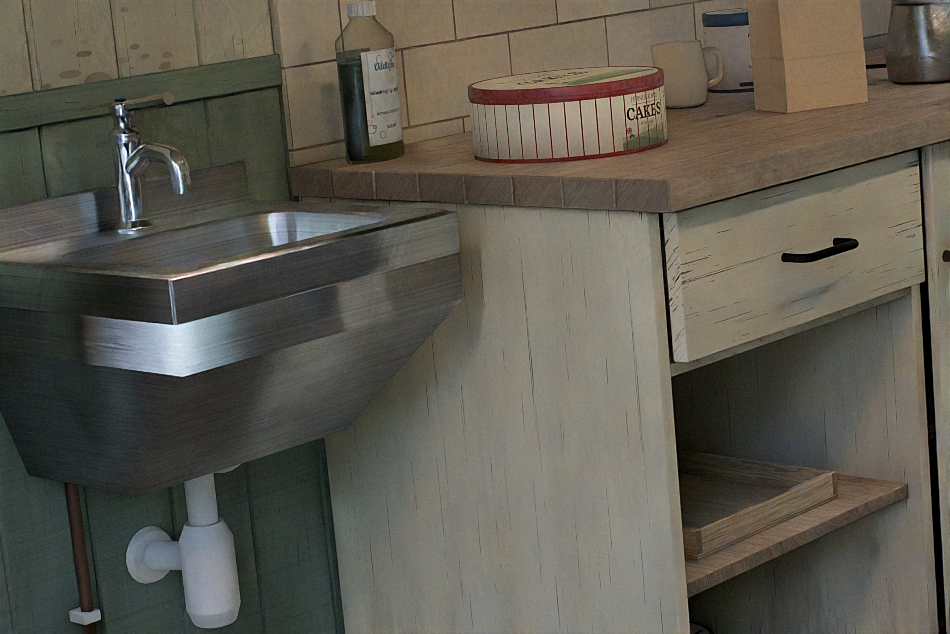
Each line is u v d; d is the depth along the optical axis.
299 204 2.610
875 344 2.808
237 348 2.245
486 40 2.978
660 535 2.455
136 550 2.608
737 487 2.843
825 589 2.940
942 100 2.827
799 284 2.547
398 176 2.612
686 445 3.055
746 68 3.135
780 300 2.523
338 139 2.798
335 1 2.779
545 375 2.527
